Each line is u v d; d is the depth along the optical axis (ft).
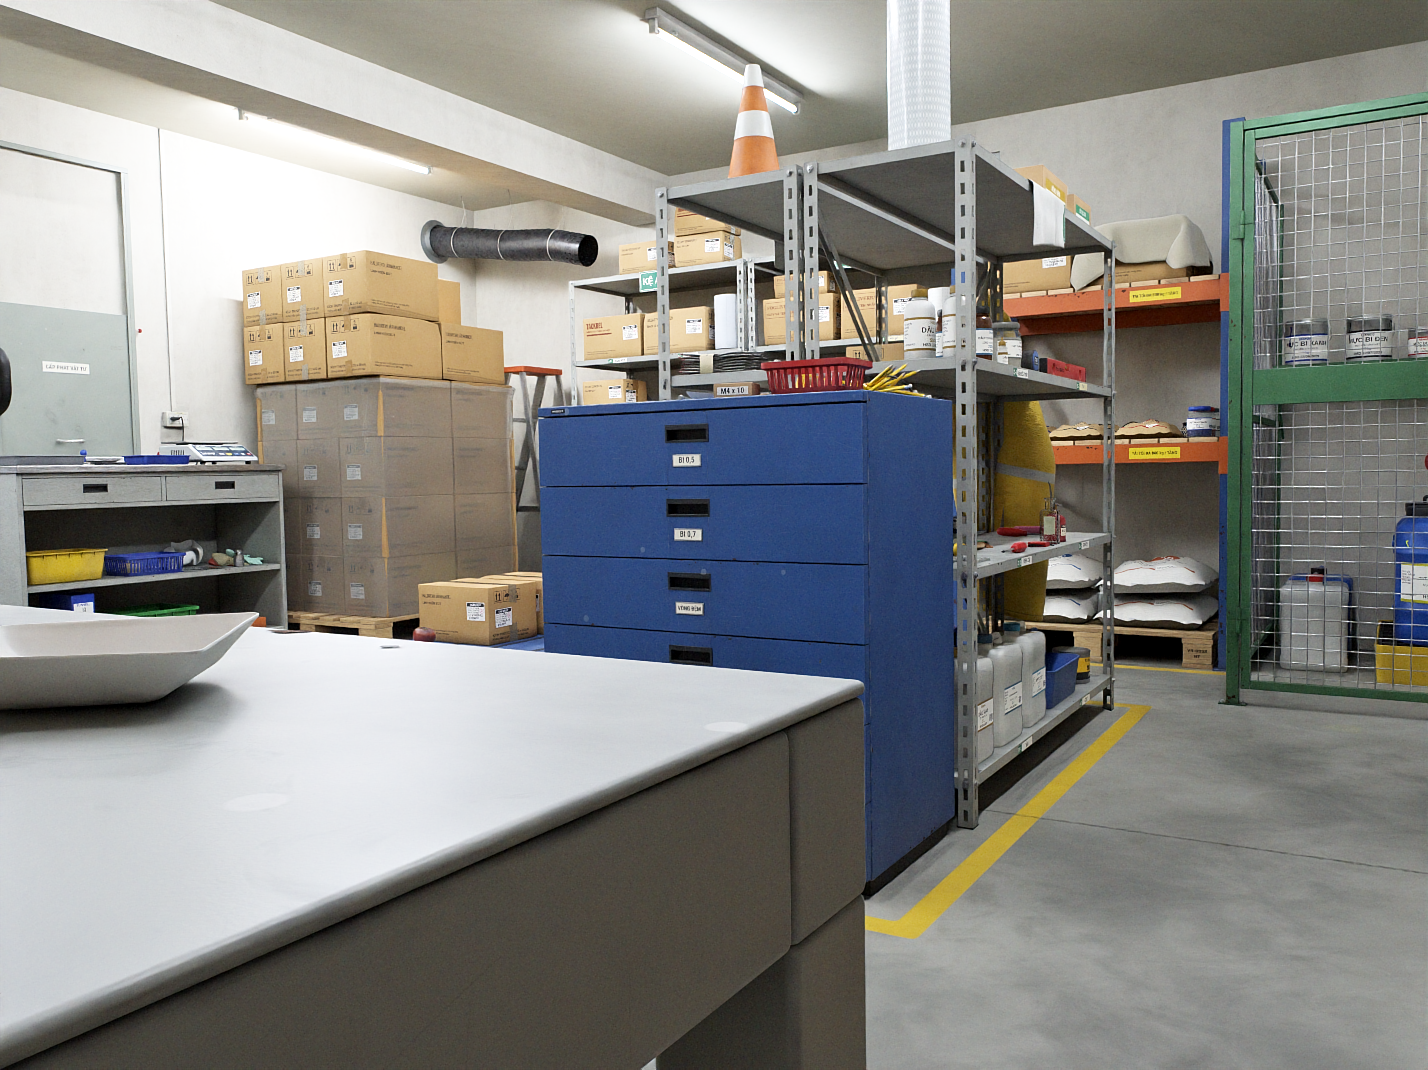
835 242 12.260
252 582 19.214
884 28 15.054
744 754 0.752
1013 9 14.502
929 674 8.142
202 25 13.735
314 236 21.477
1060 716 10.959
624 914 0.635
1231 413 12.836
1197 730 11.820
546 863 0.577
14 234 16.860
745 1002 0.844
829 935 0.866
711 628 7.757
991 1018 5.748
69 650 0.979
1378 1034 5.520
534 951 0.570
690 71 16.547
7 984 0.388
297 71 14.914
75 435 17.604
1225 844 8.292
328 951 0.460
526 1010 0.565
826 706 0.856
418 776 0.647
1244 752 10.895
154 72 13.817
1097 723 12.218
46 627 0.988
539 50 15.619
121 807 0.596
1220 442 15.013
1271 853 8.085
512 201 24.261
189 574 17.395
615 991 0.629
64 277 17.496
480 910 0.536
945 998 5.973
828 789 0.859
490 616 15.358
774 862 0.787
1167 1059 5.324
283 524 18.800
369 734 0.754
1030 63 16.467
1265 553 15.900
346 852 0.518
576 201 20.780
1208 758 10.699
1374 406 16.417
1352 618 16.718
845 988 0.893
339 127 16.124
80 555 16.160
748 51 15.796
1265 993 5.965
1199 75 17.107
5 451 16.728
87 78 16.393
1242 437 12.798
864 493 7.130
